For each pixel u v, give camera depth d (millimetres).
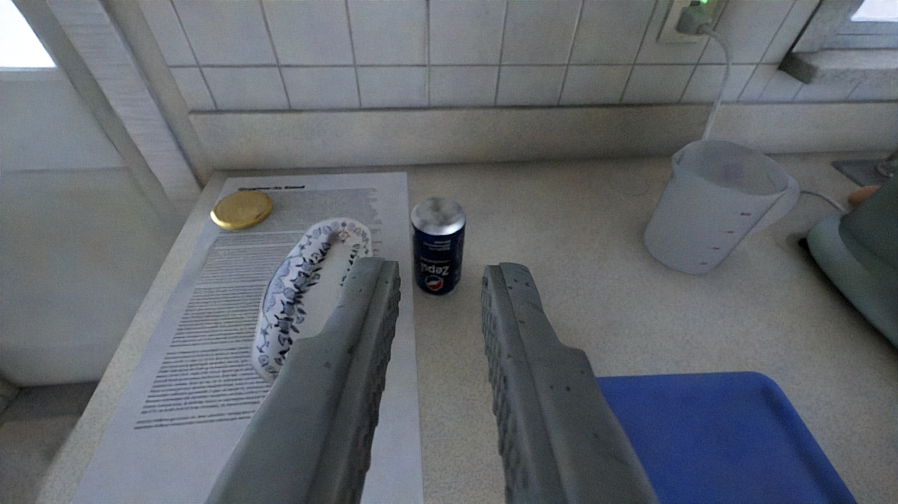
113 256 918
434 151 668
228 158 635
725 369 430
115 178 775
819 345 456
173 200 689
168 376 401
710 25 578
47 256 897
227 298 471
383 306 77
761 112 683
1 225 822
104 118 683
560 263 532
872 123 727
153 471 341
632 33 574
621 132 681
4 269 911
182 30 509
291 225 564
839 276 505
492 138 662
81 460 345
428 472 349
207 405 382
